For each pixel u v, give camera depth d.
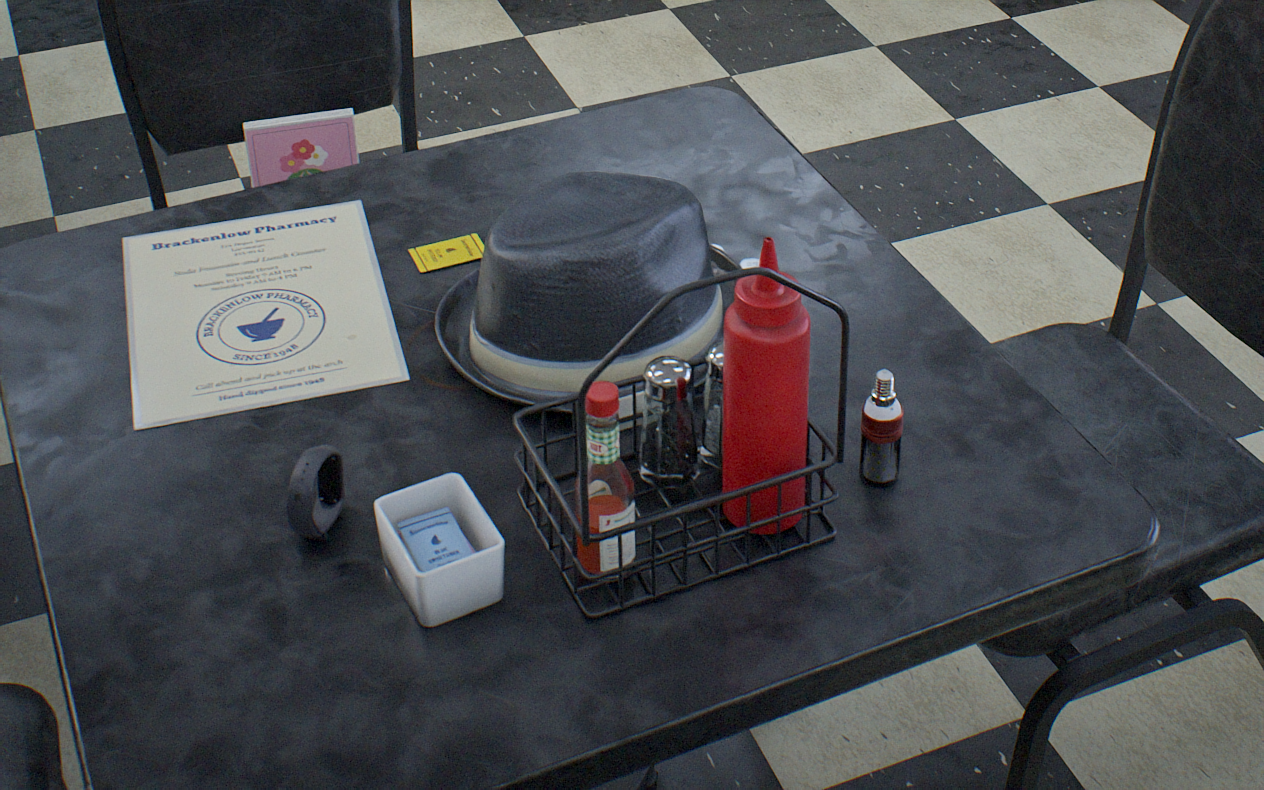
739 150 1.844
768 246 1.268
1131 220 3.076
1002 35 3.662
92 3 3.789
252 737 1.198
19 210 3.106
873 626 1.283
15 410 1.489
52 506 1.390
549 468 1.427
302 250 1.687
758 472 1.324
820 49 3.610
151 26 2.189
